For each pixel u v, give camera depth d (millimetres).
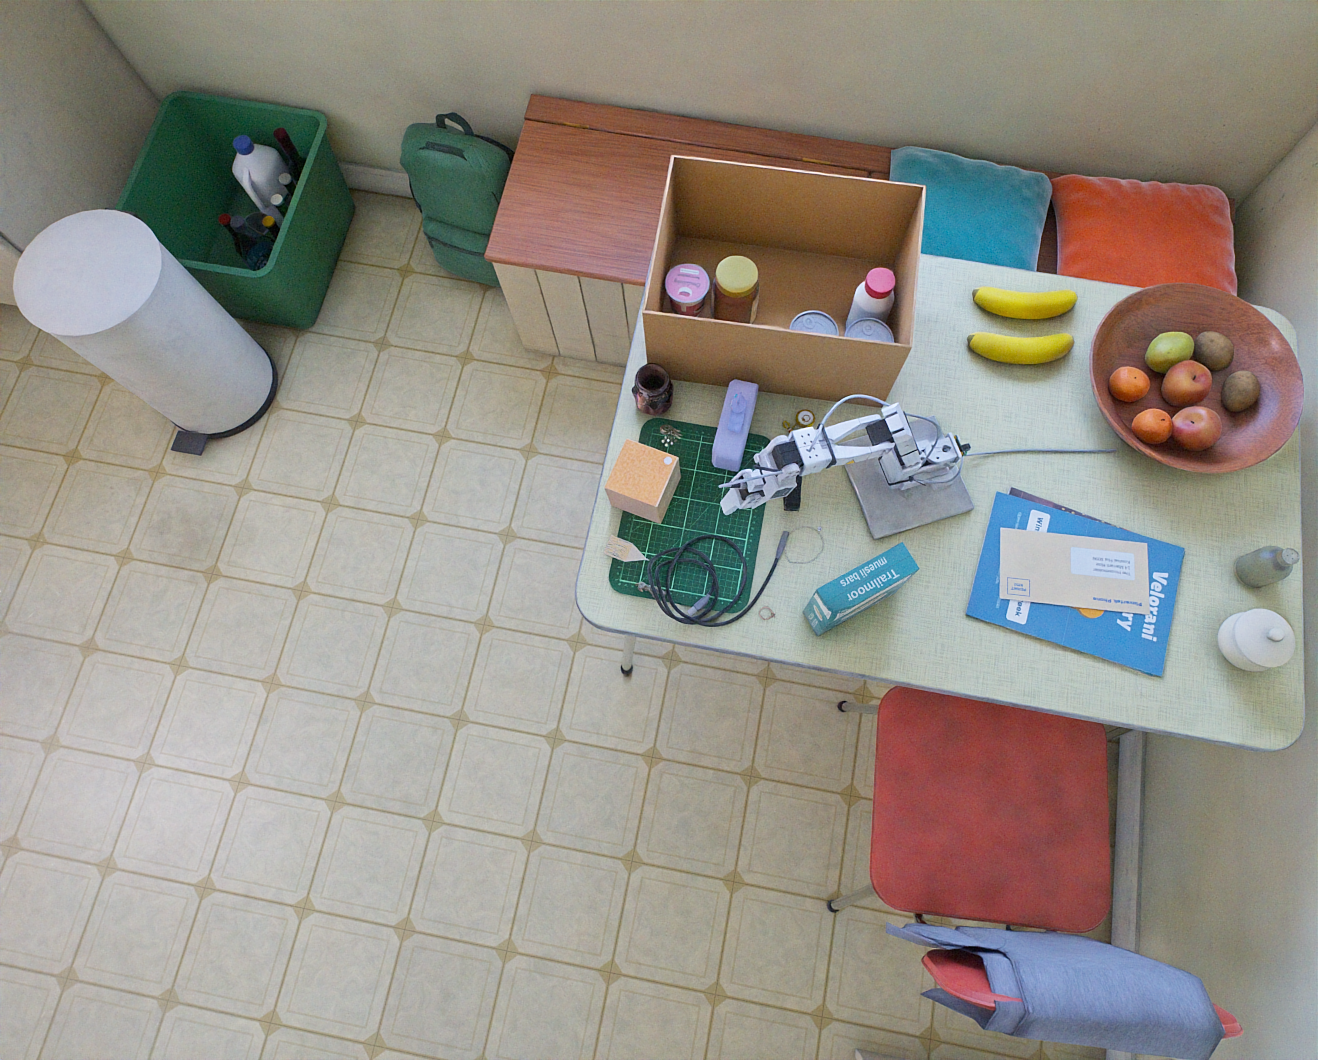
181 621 2041
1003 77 1679
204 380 1966
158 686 1997
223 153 2286
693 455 1357
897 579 1146
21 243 1893
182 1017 1797
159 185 2122
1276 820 1406
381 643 2023
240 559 2085
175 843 1897
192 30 1961
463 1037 1783
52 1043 1784
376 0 1784
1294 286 1621
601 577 1304
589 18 1728
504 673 2001
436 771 1938
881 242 1408
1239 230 1856
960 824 1473
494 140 1972
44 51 1866
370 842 1895
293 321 2220
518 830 1901
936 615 1284
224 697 1989
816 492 1341
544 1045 1778
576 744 1954
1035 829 1470
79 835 1903
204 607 2051
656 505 1242
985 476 1347
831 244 1432
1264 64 1551
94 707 1984
